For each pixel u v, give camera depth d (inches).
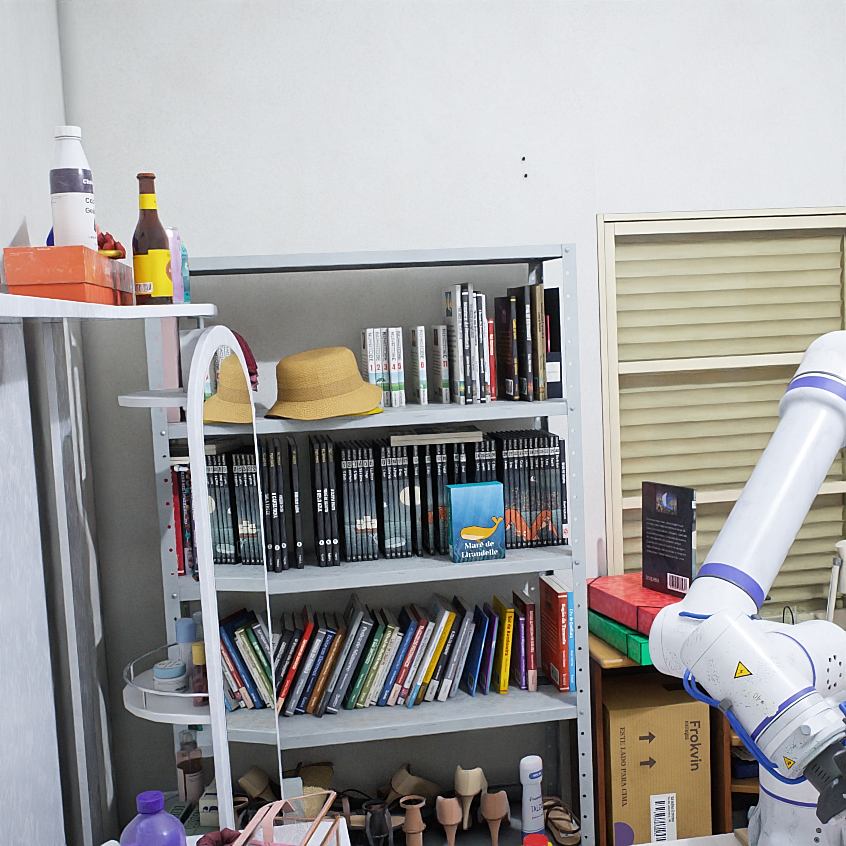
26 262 58.19
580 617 97.64
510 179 106.68
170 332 92.72
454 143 105.48
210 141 101.83
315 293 104.66
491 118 105.84
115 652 104.70
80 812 85.55
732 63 109.20
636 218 108.90
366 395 93.72
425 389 100.10
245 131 102.25
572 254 94.51
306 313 104.69
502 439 100.05
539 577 107.57
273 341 104.43
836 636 56.44
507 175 106.59
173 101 100.98
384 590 108.39
